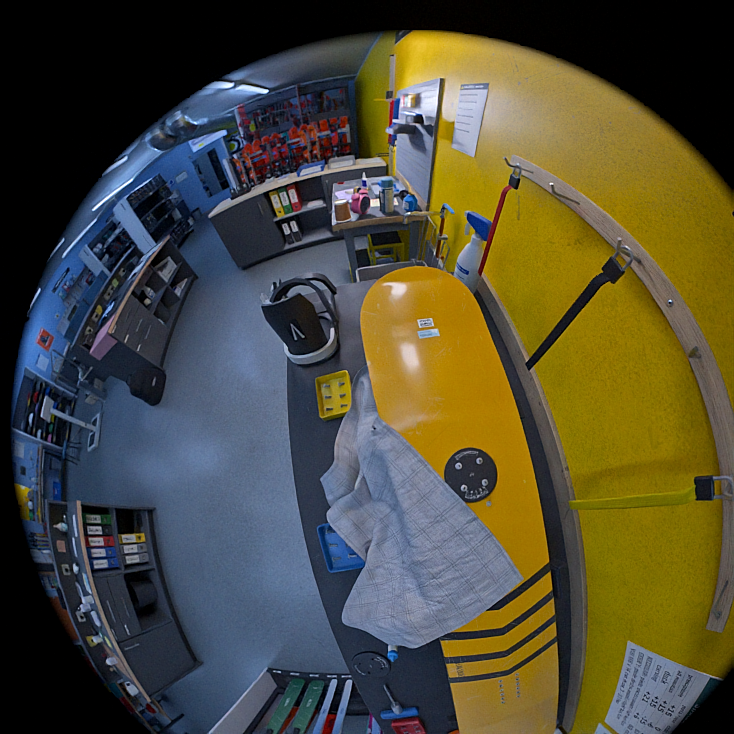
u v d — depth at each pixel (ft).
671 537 0.625
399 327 1.559
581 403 1.318
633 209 0.410
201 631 3.031
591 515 1.319
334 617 1.373
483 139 0.932
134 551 2.690
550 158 0.609
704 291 0.293
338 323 2.022
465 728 0.766
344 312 2.060
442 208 2.082
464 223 2.011
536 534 1.227
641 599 0.729
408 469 1.309
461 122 0.936
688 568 0.457
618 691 0.496
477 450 1.332
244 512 4.129
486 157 1.080
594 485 1.283
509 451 1.367
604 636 0.952
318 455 1.701
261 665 3.029
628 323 0.788
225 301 5.676
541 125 0.423
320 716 1.856
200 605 3.299
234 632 3.237
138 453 4.176
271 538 4.038
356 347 1.955
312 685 2.838
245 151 3.227
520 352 1.823
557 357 1.452
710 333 0.341
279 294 1.586
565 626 1.357
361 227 3.025
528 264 1.391
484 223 1.366
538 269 1.312
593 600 1.194
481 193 1.462
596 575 1.211
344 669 3.277
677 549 0.567
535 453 1.774
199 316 5.529
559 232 0.958
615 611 0.927
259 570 3.816
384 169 4.049
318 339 1.593
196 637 2.914
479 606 1.099
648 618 0.613
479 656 0.997
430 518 1.239
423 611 1.080
